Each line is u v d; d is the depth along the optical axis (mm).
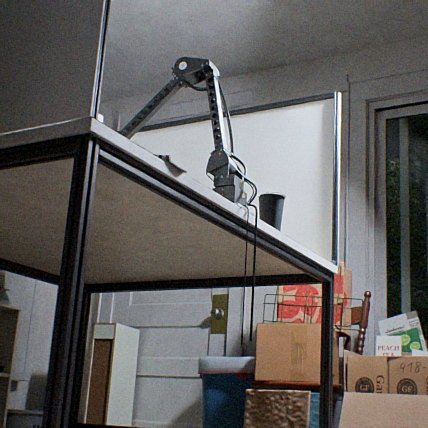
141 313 4404
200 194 1965
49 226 2410
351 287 3534
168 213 2167
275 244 2392
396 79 3955
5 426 3800
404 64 3978
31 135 1660
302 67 4307
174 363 4190
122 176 1860
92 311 4598
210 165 2290
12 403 4367
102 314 4527
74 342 1479
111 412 3969
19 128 1679
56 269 3128
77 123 1594
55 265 3044
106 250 2706
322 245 2923
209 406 3574
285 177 3097
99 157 1622
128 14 3933
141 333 4378
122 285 3324
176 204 1937
